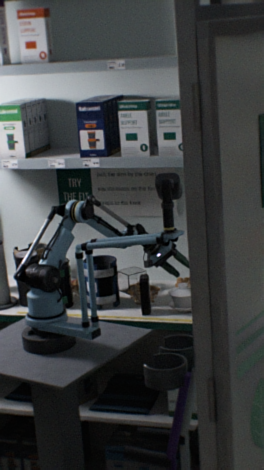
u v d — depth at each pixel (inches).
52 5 117.34
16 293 122.30
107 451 120.91
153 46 114.52
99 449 134.68
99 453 133.51
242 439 71.16
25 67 110.31
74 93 119.86
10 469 127.13
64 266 112.79
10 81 122.40
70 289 114.35
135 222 122.32
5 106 113.44
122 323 108.87
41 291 95.38
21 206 127.36
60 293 95.83
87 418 115.70
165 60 104.33
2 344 99.67
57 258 96.73
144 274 110.01
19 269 96.24
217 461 69.04
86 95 119.39
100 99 111.78
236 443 70.17
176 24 60.41
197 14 60.32
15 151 114.78
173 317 108.19
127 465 120.51
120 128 109.97
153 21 113.59
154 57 108.71
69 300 113.99
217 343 65.87
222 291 64.80
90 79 118.56
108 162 110.32
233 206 65.97
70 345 96.91
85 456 129.58
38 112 118.40
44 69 109.57
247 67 66.14
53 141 122.86
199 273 65.05
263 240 71.49
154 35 114.07
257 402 73.20
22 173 125.81
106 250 124.97
